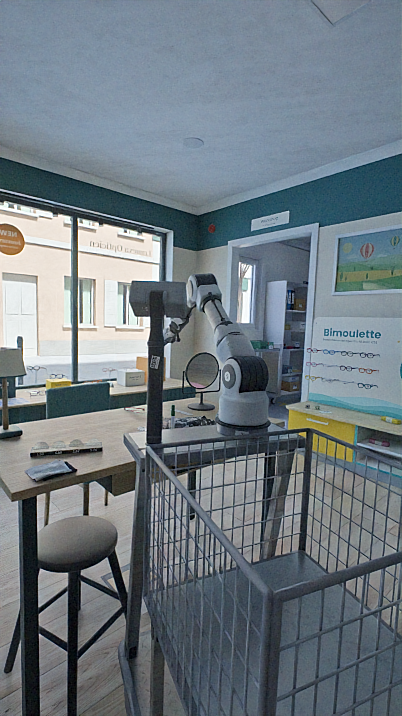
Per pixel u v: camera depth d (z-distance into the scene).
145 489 0.878
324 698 0.665
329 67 2.088
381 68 2.082
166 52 2.013
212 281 1.332
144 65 2.121
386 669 0.726
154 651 0.850
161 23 1.818
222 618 0.511
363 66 2.071
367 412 3.183
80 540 1.237
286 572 1.003
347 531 2.140
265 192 3.925
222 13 1.748
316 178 3.475
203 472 2.920
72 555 1.154
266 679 0.414
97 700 1.144
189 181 3.837
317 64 2.067
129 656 1.115
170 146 3.087
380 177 3.051
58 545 1.205
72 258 3.913
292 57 2.020
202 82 2.254
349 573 0.444
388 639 0.797
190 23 1.813
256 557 1.873
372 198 3.107
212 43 1.937
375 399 3.126
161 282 0.973
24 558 0.989
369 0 1.619
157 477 1.253
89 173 3.698
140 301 0.954
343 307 3.342
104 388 2.204
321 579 0.430
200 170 3.552
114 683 1.199
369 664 0.736
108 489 1.175
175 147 3.102
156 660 0.855
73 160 3.420
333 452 3.084
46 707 1.118
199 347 4.873
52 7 1.746
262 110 2.527
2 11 1.778
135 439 1.035
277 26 1.814
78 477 1.049
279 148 3.060
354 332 3.239
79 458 1.175
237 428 1.062
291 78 2.191
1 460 1.138
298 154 3.156
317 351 3.353
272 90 2.308
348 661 0.741
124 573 1.718
